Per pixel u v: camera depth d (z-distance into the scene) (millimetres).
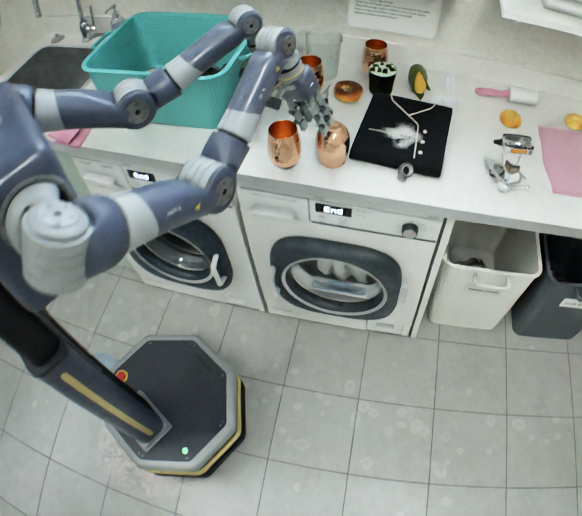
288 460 1391
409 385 1671
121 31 1149
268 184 1107
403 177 1140
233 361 1603
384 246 1321
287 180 1098
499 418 1625
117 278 1720
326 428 1500
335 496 1333
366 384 1646
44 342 632
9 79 1202
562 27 1089
